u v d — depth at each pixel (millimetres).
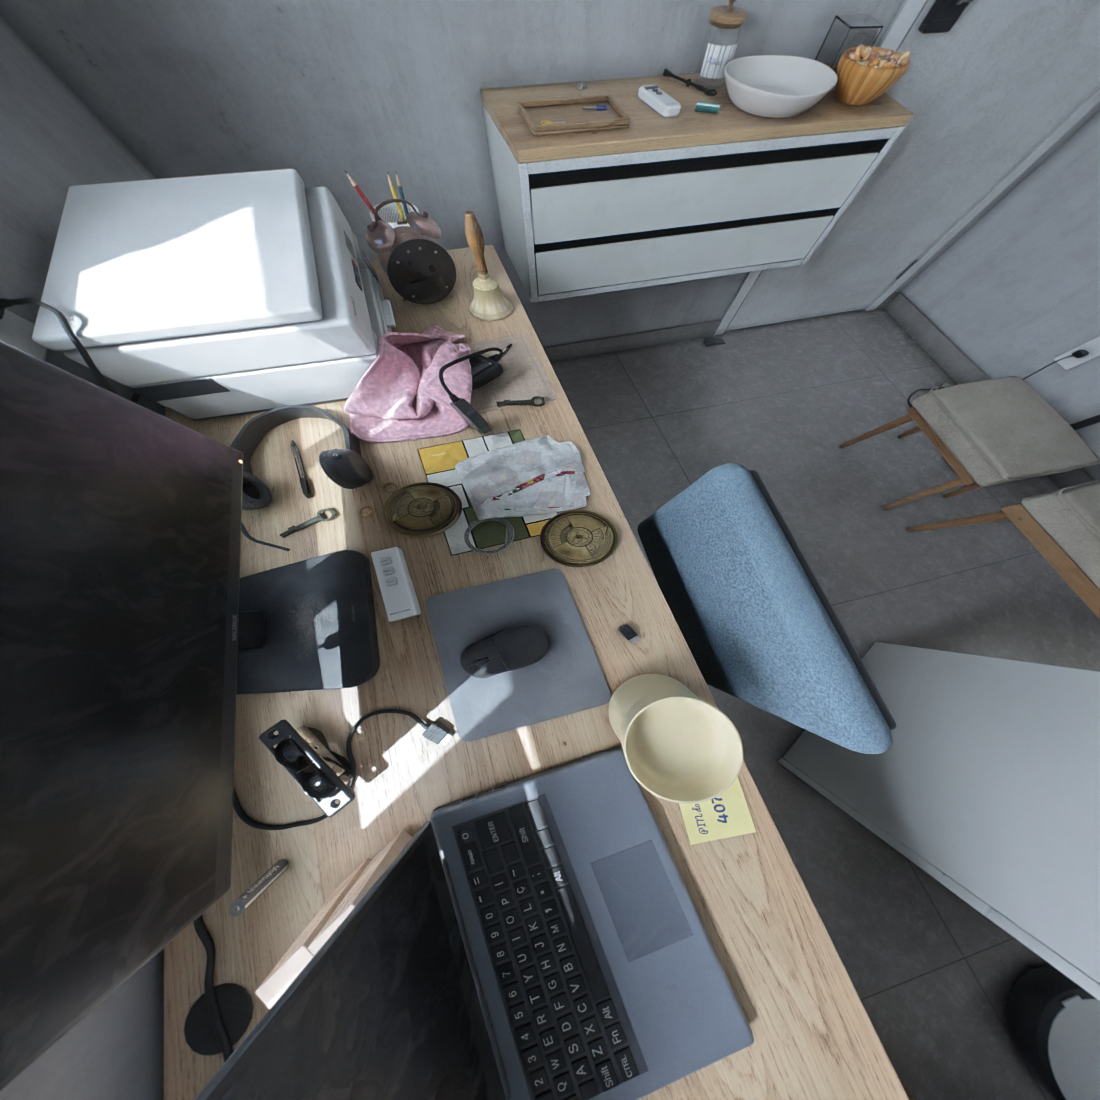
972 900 539
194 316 368
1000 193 1225
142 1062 290
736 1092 295
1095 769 565
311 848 345
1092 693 647
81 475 239
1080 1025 779
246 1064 170
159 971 318
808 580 331
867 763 829
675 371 1529
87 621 221
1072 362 1232
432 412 527
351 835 349
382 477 492
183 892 230
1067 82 931
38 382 231
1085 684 666
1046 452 964
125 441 272
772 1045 306
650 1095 293
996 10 761
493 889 325
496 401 543
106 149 616
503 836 338
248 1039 176
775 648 346
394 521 456
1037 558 1264
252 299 379
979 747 700
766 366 1554
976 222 1328
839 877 924
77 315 364
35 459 219
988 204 1259
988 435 980
